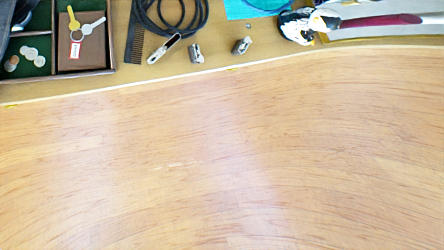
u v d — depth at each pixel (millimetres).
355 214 1167
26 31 479
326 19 412
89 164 1124
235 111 1233
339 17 411
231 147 1182
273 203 1137
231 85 1270
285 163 1181
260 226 1114
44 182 1094
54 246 1051
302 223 1135
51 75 439
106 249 1055
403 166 1234
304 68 1319
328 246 1131
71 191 1090
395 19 455
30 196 1080
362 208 1175
